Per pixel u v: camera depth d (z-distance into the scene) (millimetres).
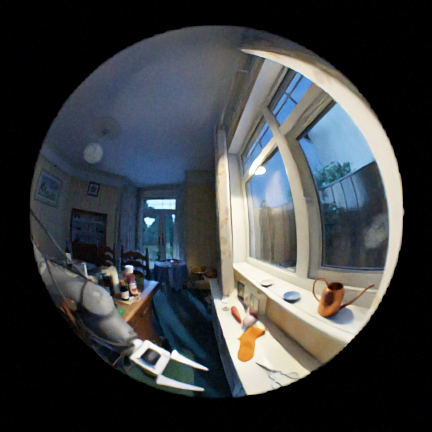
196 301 1577
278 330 281
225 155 1010
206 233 2406
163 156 1916
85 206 1463
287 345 165
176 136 1471
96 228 1760
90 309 64
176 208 3227
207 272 1643
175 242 3025
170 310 1208
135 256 1094
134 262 1070
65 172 811
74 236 1168
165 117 1074
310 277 367
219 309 561
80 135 607
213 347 570
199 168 2482
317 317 154
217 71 521
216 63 420
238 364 132
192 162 2231
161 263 1830
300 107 316
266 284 540
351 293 116
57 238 625
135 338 103
